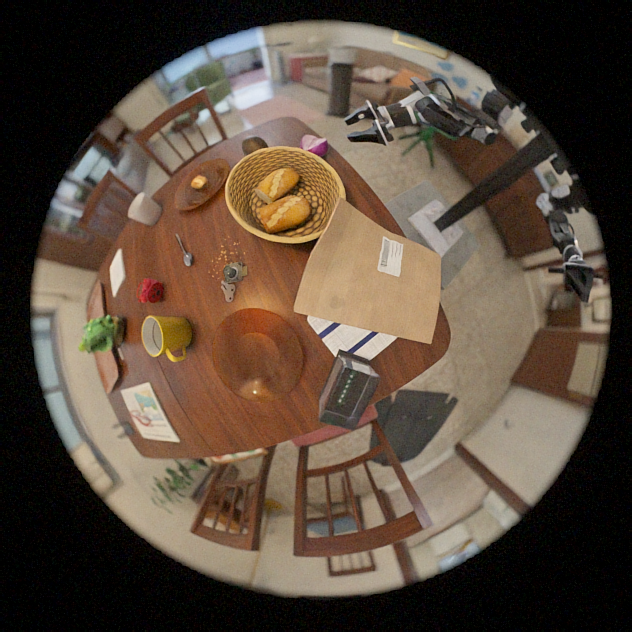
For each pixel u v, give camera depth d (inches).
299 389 12.51
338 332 12.55
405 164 43.83
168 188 13.06
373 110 7.51
